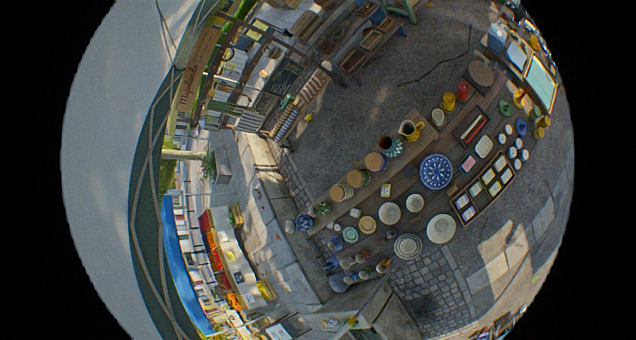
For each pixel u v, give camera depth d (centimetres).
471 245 97.5
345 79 212.4
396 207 91.7
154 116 81.6
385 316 107.2
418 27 136.2
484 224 92.0
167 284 34.9
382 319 102.7
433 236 71.9
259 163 275.7
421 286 124.5
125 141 43.0
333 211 103.8
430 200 80.0
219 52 117.1
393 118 168.7
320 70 201.1
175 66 126.9
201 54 110.5
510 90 39.7
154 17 37.9
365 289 144.8
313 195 239.4
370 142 186.7
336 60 223.7
